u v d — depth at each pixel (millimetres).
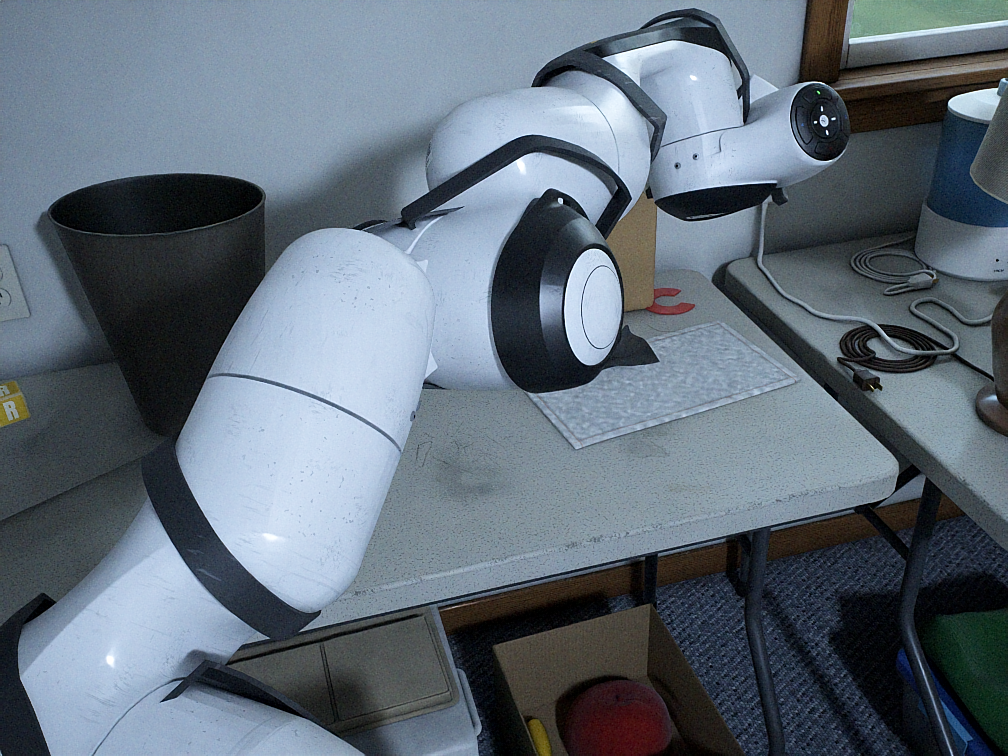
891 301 1528
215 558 445
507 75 1441
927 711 1434
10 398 1244
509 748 1722
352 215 1485
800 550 2122
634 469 1193
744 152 869
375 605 1048
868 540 2154
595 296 555
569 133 638
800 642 1915
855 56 1627
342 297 495
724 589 2046
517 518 1124
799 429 1248
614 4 1430
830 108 868
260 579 455
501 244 562
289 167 1424
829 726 1746
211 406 480
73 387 1416
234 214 1289
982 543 2130
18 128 1302
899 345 1414
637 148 707
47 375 1448
